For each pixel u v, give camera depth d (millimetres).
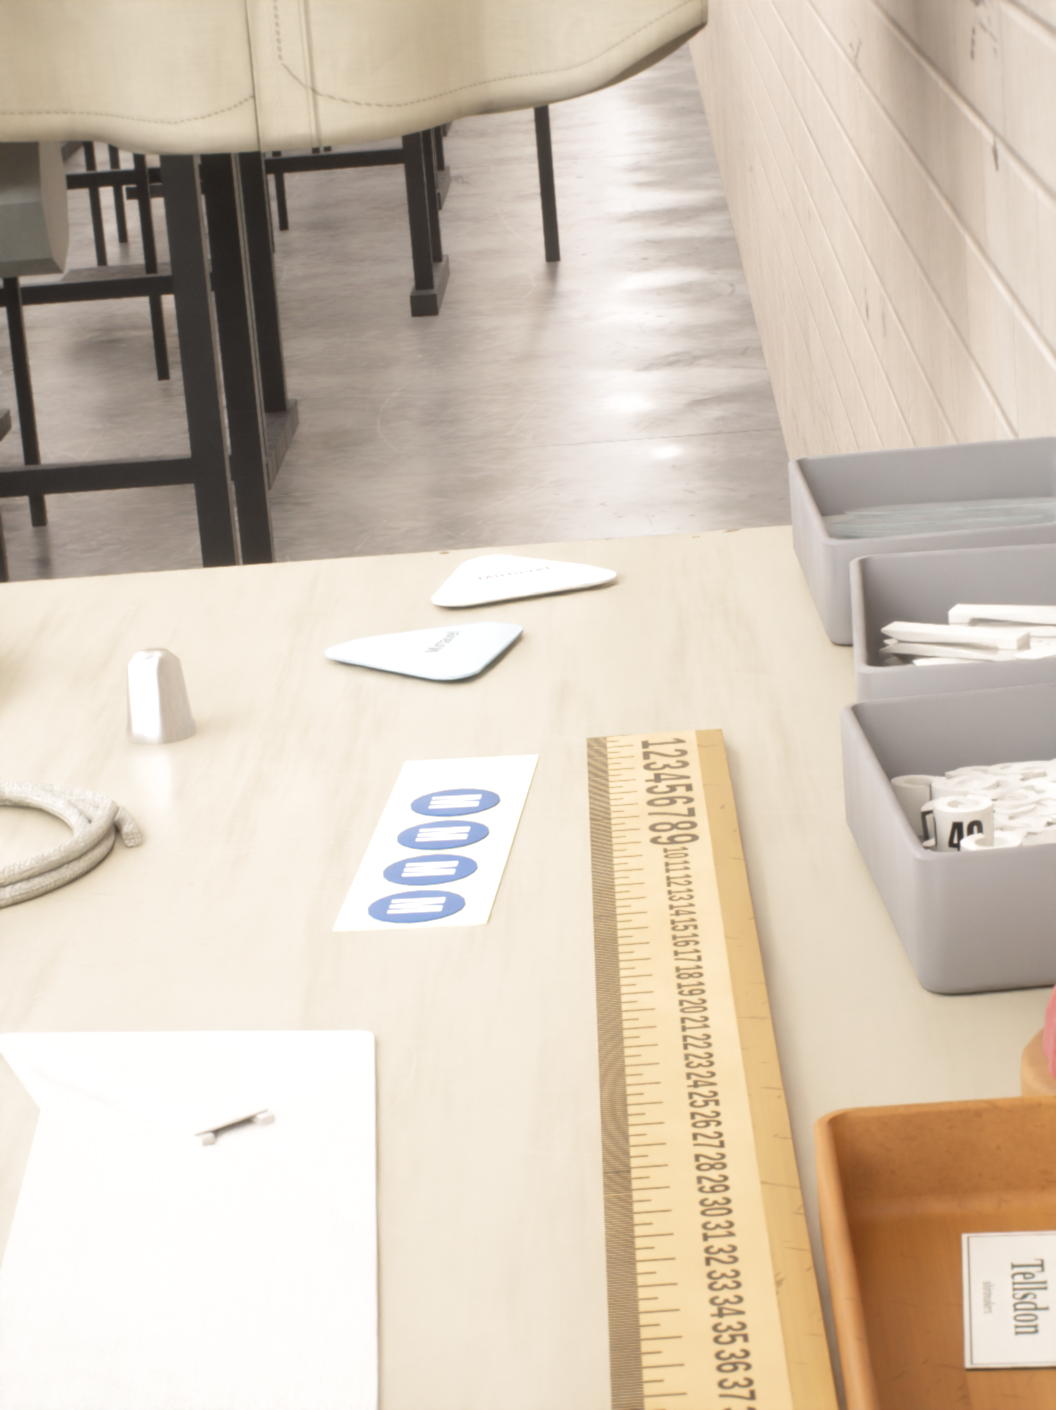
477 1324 594
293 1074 708
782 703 945
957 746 831
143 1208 649
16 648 1071
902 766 832
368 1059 712
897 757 831
